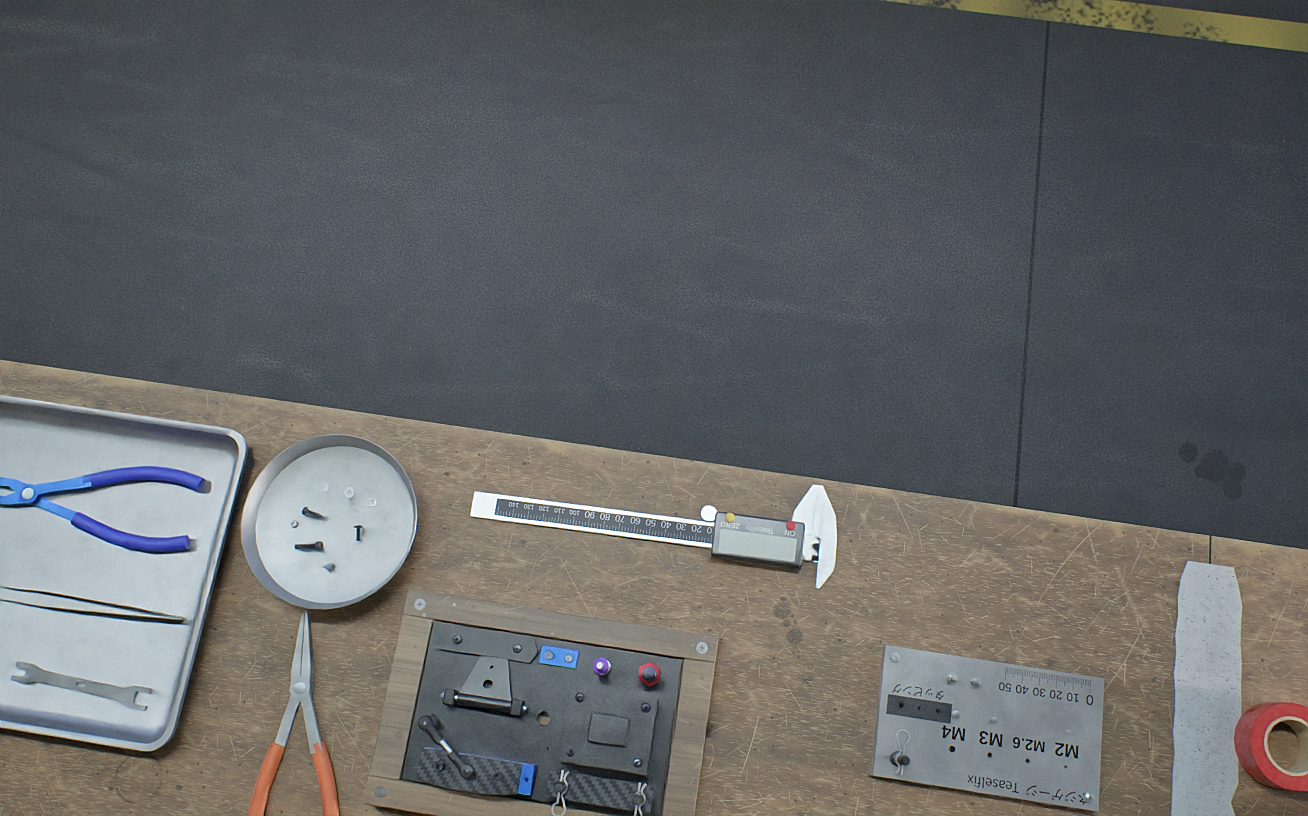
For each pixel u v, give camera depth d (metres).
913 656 0.644
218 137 1.608
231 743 0.646
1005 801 0.632
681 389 1.495
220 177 1.591
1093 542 0.671
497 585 0.669
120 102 1.626
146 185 1.589
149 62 1.644
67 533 0.677
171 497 0.682
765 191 1.573
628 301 1.531
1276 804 0.629
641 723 0.611
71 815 0.637
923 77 1.619
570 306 1.530
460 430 0.696
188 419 0.700
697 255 1.548
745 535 0.663
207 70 1.639
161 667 0.655
